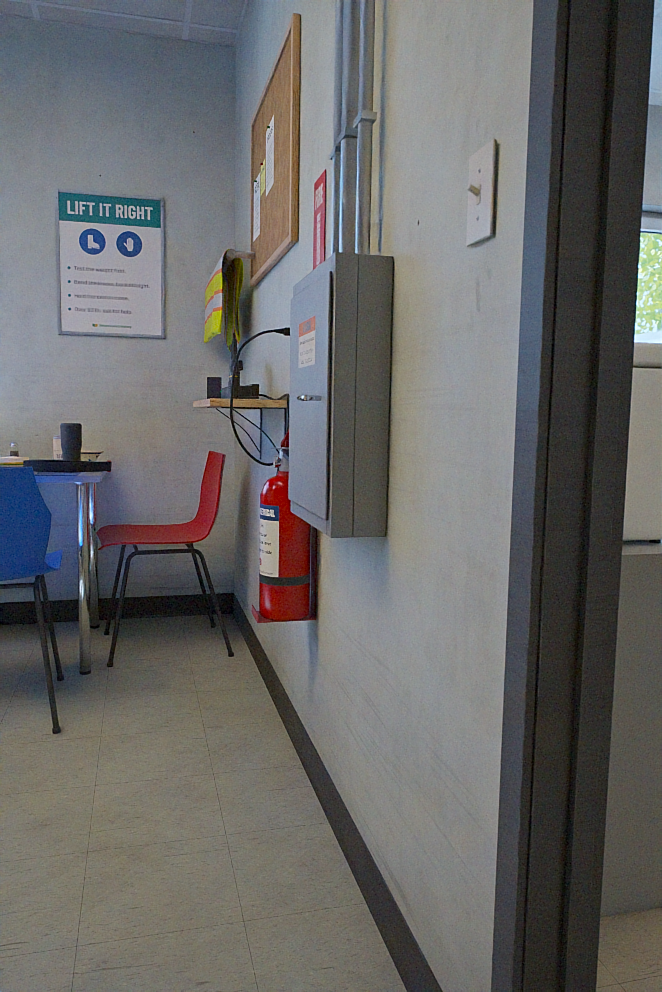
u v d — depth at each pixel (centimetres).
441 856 114.4
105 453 342.9
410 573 126.2
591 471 83.7
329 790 181.4
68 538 342.9
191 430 351.3
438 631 114.6
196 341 347.5
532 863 88.3
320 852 167.5
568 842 89.0
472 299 101.8
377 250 141.8
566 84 79.1
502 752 91.7
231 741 223.2
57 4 304.4
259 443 282.8
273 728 232.9
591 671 86.1
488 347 97.3
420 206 120.1
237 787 195.9
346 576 165.4
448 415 110.1
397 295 131.1
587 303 82.2
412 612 125.5
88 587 274.6
